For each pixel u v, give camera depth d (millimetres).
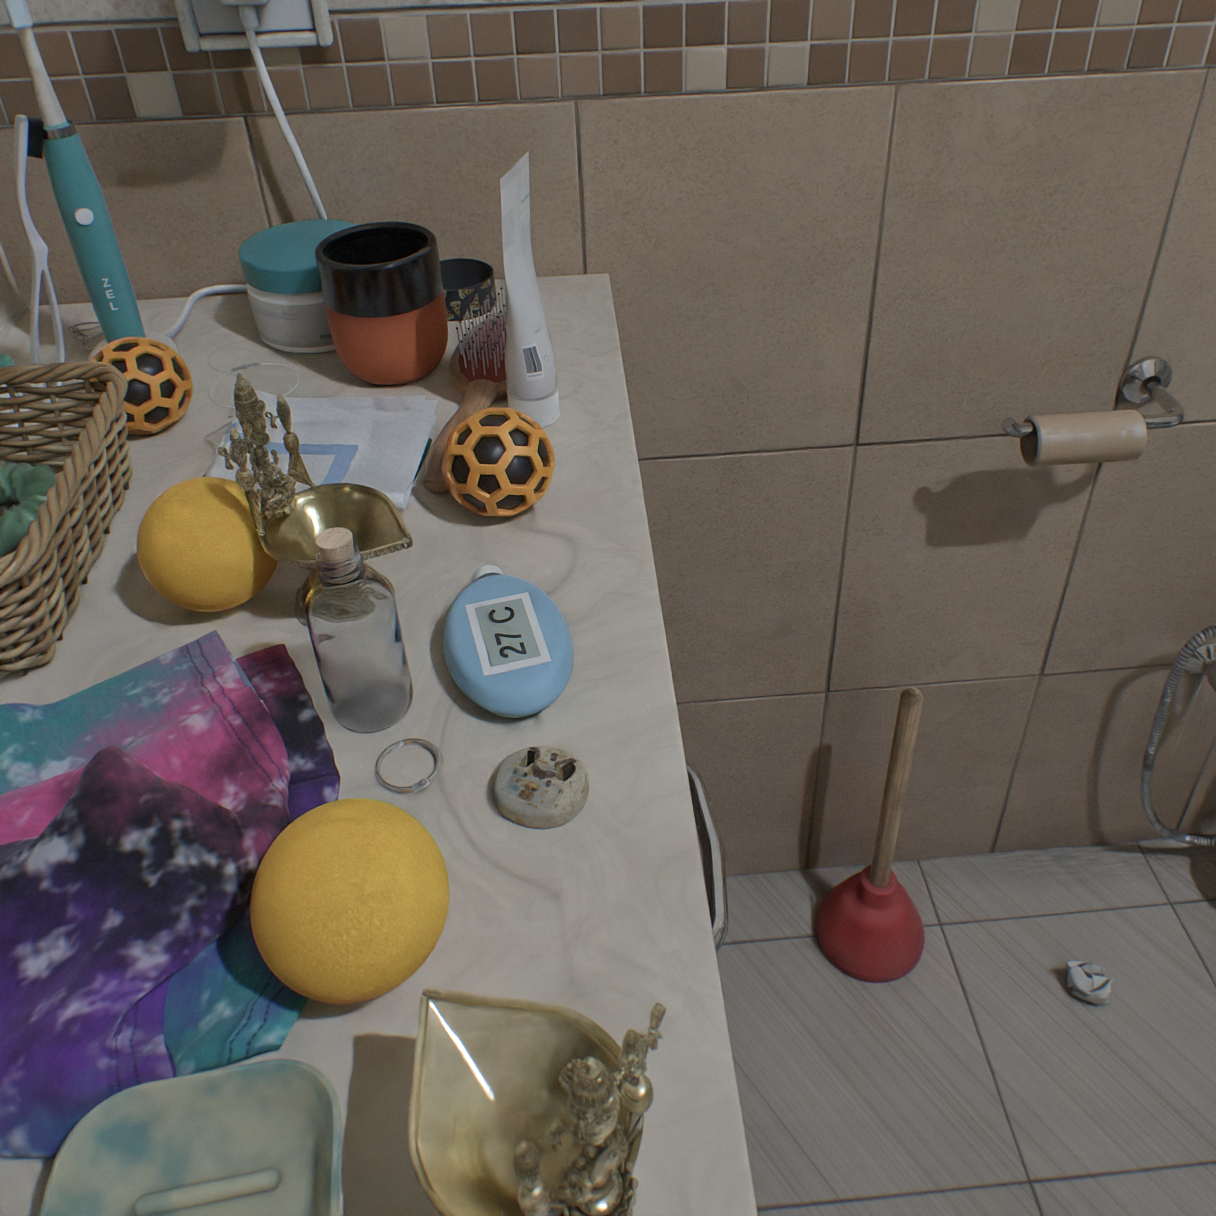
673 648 1185
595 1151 271
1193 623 1232
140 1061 362
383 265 702
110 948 390
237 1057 375
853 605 1170
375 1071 378
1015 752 1339
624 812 465
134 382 687
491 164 859
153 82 803
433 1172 305
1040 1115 1188
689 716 1251
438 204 874
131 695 522
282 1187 343
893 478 1075
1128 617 1217
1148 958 1334
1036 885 1420
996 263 947
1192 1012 1278
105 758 431
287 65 804
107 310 752
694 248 915
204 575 535
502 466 600
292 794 473
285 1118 357
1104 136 889
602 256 912
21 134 673
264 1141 354
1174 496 1120
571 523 632
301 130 831
